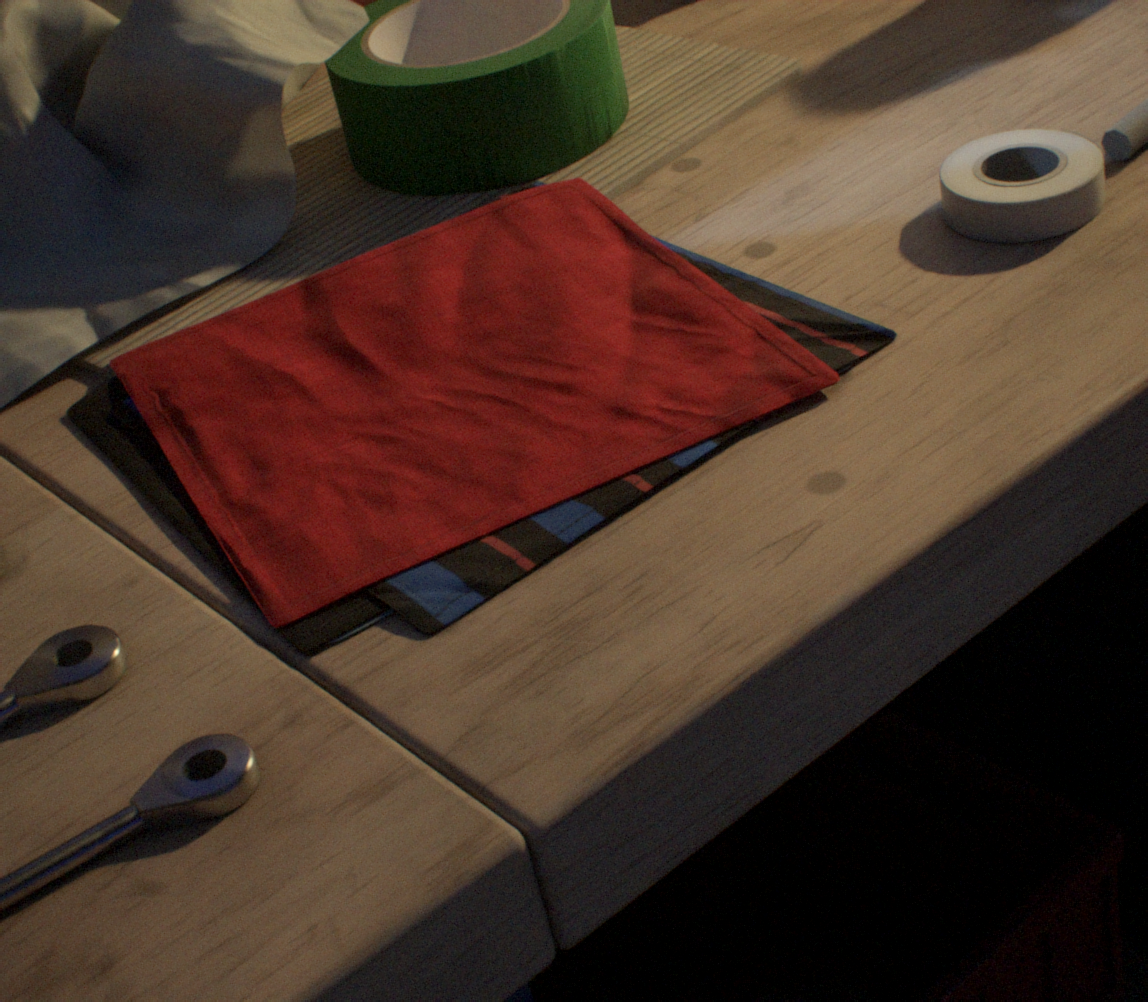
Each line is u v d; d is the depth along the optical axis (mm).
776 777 551
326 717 545
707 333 662
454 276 718
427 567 586
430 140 770
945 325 648
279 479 637
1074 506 601
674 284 693
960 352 634
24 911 504
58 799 537
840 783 1341
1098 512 610
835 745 1322
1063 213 677
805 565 560
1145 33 796
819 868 1418
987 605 589
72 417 700
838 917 1432
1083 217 682
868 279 681
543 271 715
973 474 580
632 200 760
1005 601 594
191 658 577
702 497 596
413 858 494
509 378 662
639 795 517
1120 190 699
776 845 1445
